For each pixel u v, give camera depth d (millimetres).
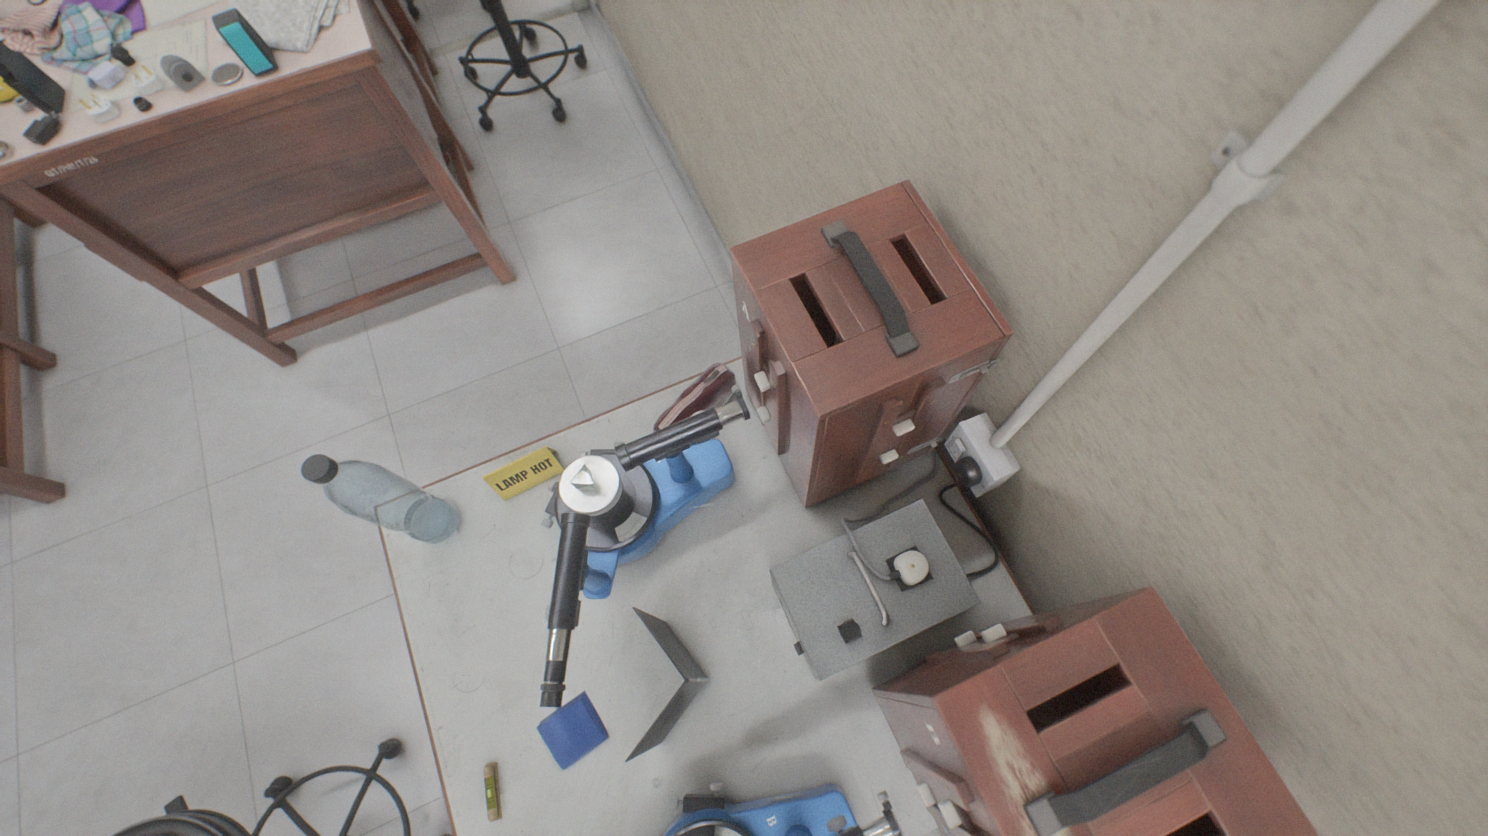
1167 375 557
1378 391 400
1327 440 445
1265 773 522
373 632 1813
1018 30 555
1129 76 473
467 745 896
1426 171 334
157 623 1835
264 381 2104
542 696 710
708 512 1007
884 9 729
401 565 988
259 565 1888
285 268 2261
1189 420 554
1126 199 521
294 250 1766
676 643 878
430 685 925
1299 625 533
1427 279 353
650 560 982
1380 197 357
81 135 1317
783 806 799
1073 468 751
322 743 1714
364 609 1837
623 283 2208
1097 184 543
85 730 1739
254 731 1728
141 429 2052
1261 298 447
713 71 1452
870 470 908
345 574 1873
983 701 546
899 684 777
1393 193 351
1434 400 373
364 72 1443
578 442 1054
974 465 886
